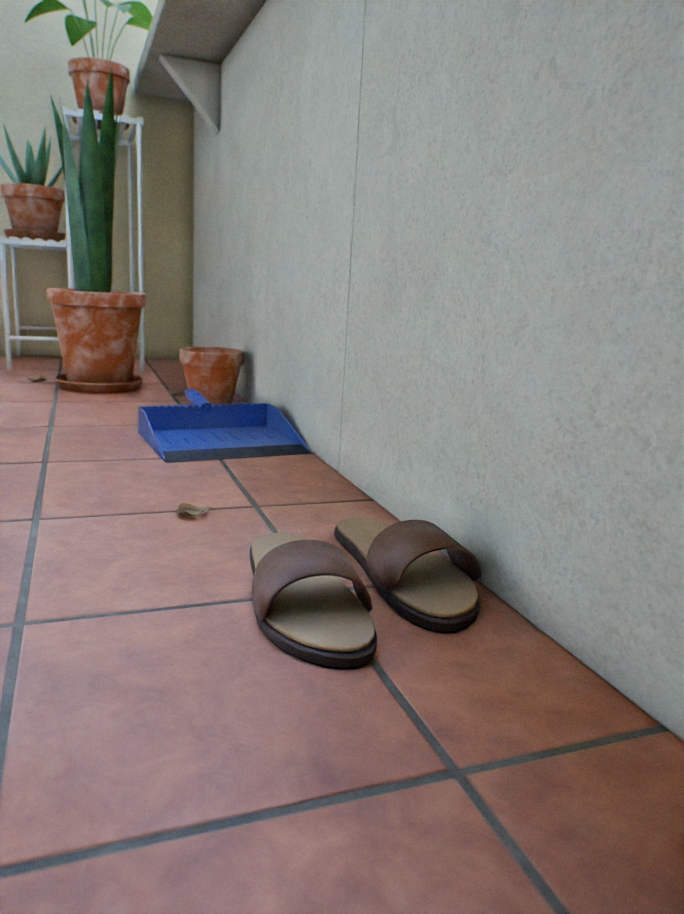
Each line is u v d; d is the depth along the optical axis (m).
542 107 0.565
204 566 0.686
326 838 0.359
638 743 0.451
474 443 0.680
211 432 1.252
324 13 1.037
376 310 0.893
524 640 0.577
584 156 0.521
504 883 0.338
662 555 0.463
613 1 0.488
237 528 0.794
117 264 2.213
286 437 1.250
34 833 0.351
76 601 0.598
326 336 1.076
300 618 0.555
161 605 0.600
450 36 0.698
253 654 0.530
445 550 0.743
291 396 1.266
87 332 1.566
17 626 0.553
